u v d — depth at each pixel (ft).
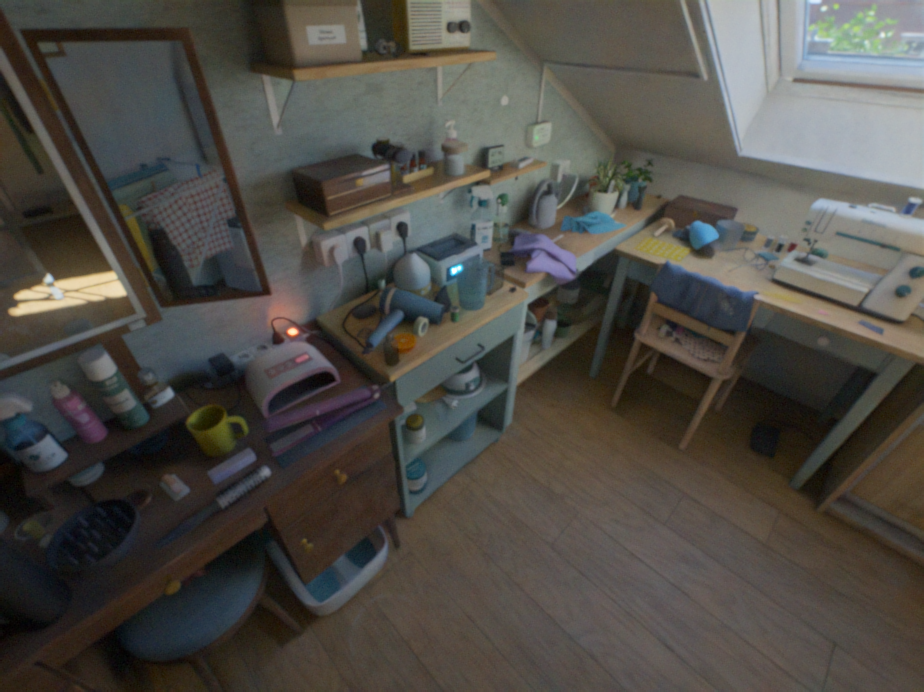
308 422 3.431
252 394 3.525
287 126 3.436
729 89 4.348
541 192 6.072
